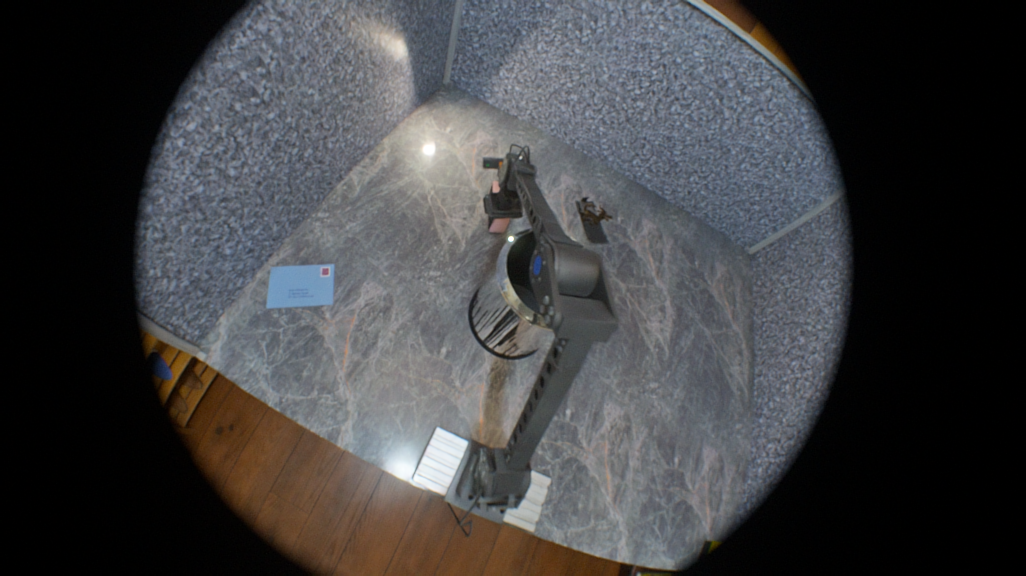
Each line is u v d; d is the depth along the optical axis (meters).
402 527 1.166
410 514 1.197
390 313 0.808
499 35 1.062
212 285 0.621
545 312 0.373
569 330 0.352
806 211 1.063
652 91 1.010
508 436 0.746
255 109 0.523
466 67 1.210
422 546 1.150
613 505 0.725
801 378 0.835
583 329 0.353
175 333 0.556
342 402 0.687
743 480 0.832
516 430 0.478
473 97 1.295
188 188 0.463
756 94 0.863
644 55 0.932
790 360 0.909
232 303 0.711
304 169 0.752
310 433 1.237
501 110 1.301
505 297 0.598
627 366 0.913
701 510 0.763
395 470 0.653
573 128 1.245
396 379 0.741
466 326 0.844
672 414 0.879
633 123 1.128
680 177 1.215
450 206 1.010
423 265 0.892
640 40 0.902
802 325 0.921
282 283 0.765
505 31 1.043
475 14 1.030
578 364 0.382
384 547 1.113
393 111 1.028
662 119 1.070
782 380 0.904
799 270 1.027
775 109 0.865
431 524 1.198
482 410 0.759
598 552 0.664
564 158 1.263
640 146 1.187
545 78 1.127
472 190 1.063
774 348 0.995
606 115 1.147
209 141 0.462
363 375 0.725
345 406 0.685
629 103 1.076
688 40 0.841
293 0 0.458
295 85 0.584
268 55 0.484
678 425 0.867
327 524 1.097
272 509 1.060
